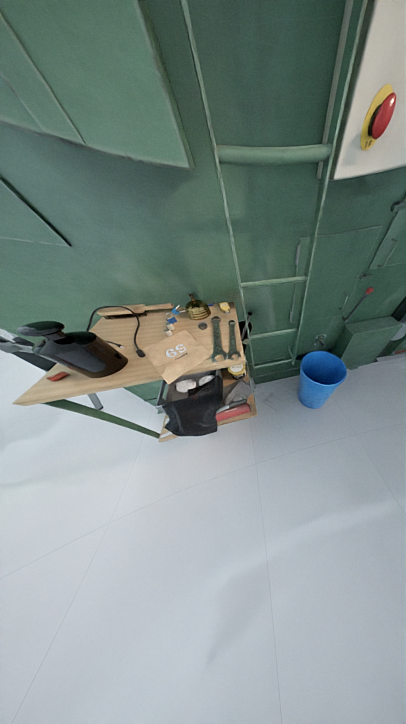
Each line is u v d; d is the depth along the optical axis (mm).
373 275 913
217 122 474
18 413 1398
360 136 465
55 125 327
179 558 875
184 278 687
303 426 1247
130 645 786
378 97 441
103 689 759
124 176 499
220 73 445
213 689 734
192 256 638
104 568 888
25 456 1207
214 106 462
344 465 1085
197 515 951
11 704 778
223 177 525
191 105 457
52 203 519
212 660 755
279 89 472
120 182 504
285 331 883
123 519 970
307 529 911
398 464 1101
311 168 561
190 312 629
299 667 745
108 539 936
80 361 415
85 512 1006
